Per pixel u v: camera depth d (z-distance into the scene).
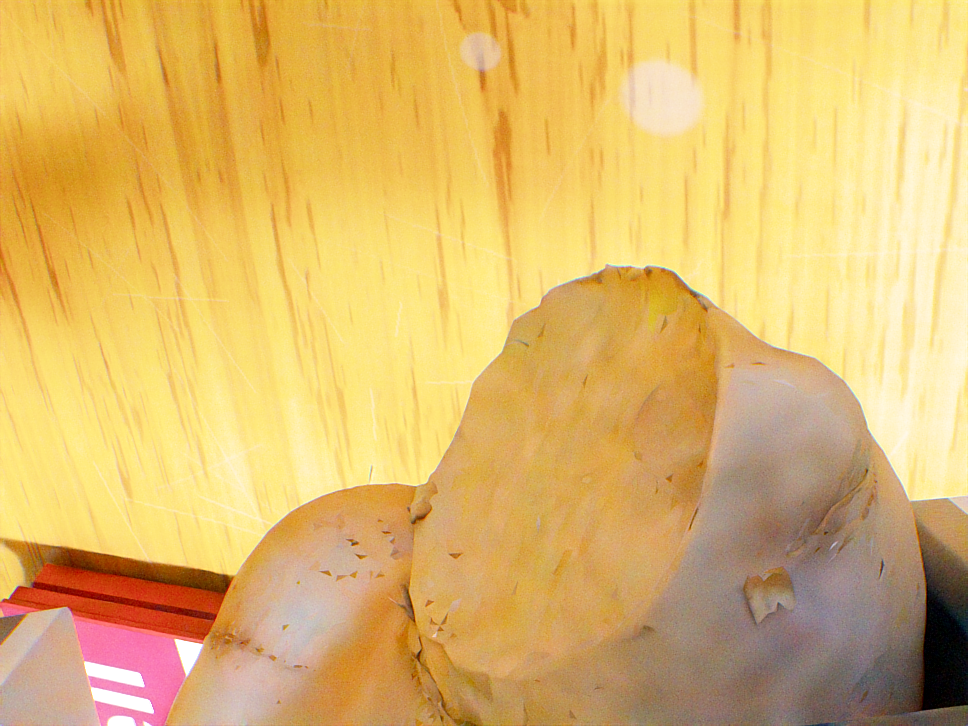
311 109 0.175
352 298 0.196
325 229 0.188
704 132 0.163
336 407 0.211
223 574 0.245
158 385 0.218
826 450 0.073
